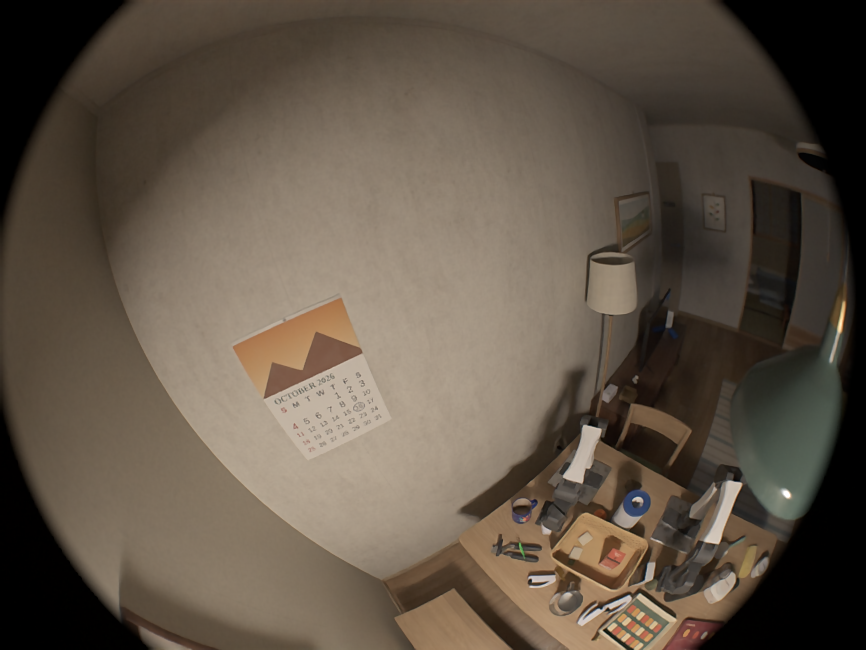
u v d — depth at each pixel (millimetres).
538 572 587
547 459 1502
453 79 615
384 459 829
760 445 105
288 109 453
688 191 1866
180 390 472
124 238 326
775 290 1564
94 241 248
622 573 425
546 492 899
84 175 167
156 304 410
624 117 1180
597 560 530
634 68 680
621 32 404
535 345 1067
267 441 618
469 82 641
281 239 538
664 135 1784
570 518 746
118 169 261
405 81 557
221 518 390
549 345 1123
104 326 268
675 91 770
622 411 1381
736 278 1613
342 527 822
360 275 652
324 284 613
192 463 417
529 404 1166
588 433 668
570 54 706
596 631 257
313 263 589
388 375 758
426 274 740
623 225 1278
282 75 411
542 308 1032
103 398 211
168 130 313
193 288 457
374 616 617
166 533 194
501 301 904
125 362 317
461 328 845
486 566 675
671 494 594
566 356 1233
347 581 728
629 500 568
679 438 809
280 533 600
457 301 813
